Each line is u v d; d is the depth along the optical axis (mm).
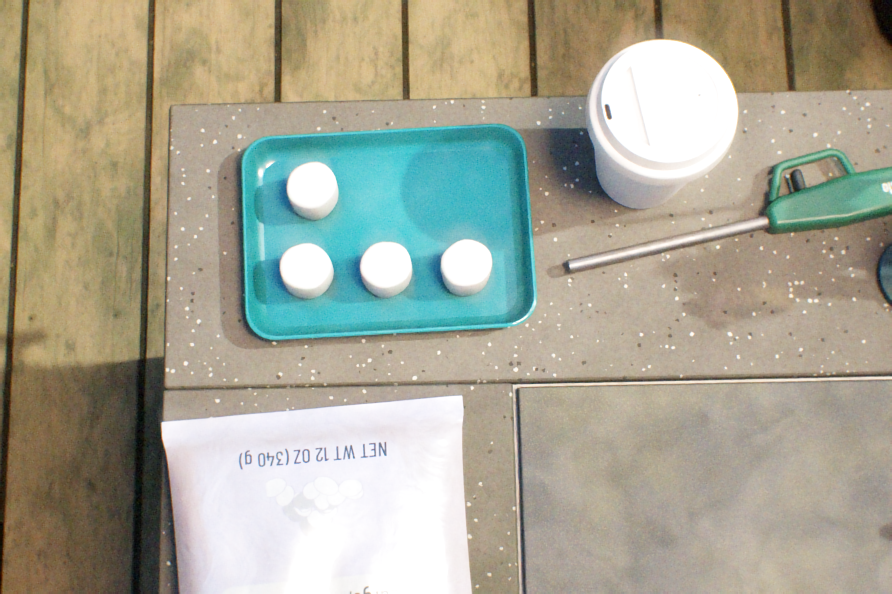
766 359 957
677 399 953
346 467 892
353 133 974
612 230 978
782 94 999
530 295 954
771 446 945
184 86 1665
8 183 1641
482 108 998
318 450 898
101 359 1594
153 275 1615
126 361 1593
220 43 1676
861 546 930
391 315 963
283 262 940
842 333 961
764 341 960
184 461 906
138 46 1676
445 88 1662
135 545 1552
